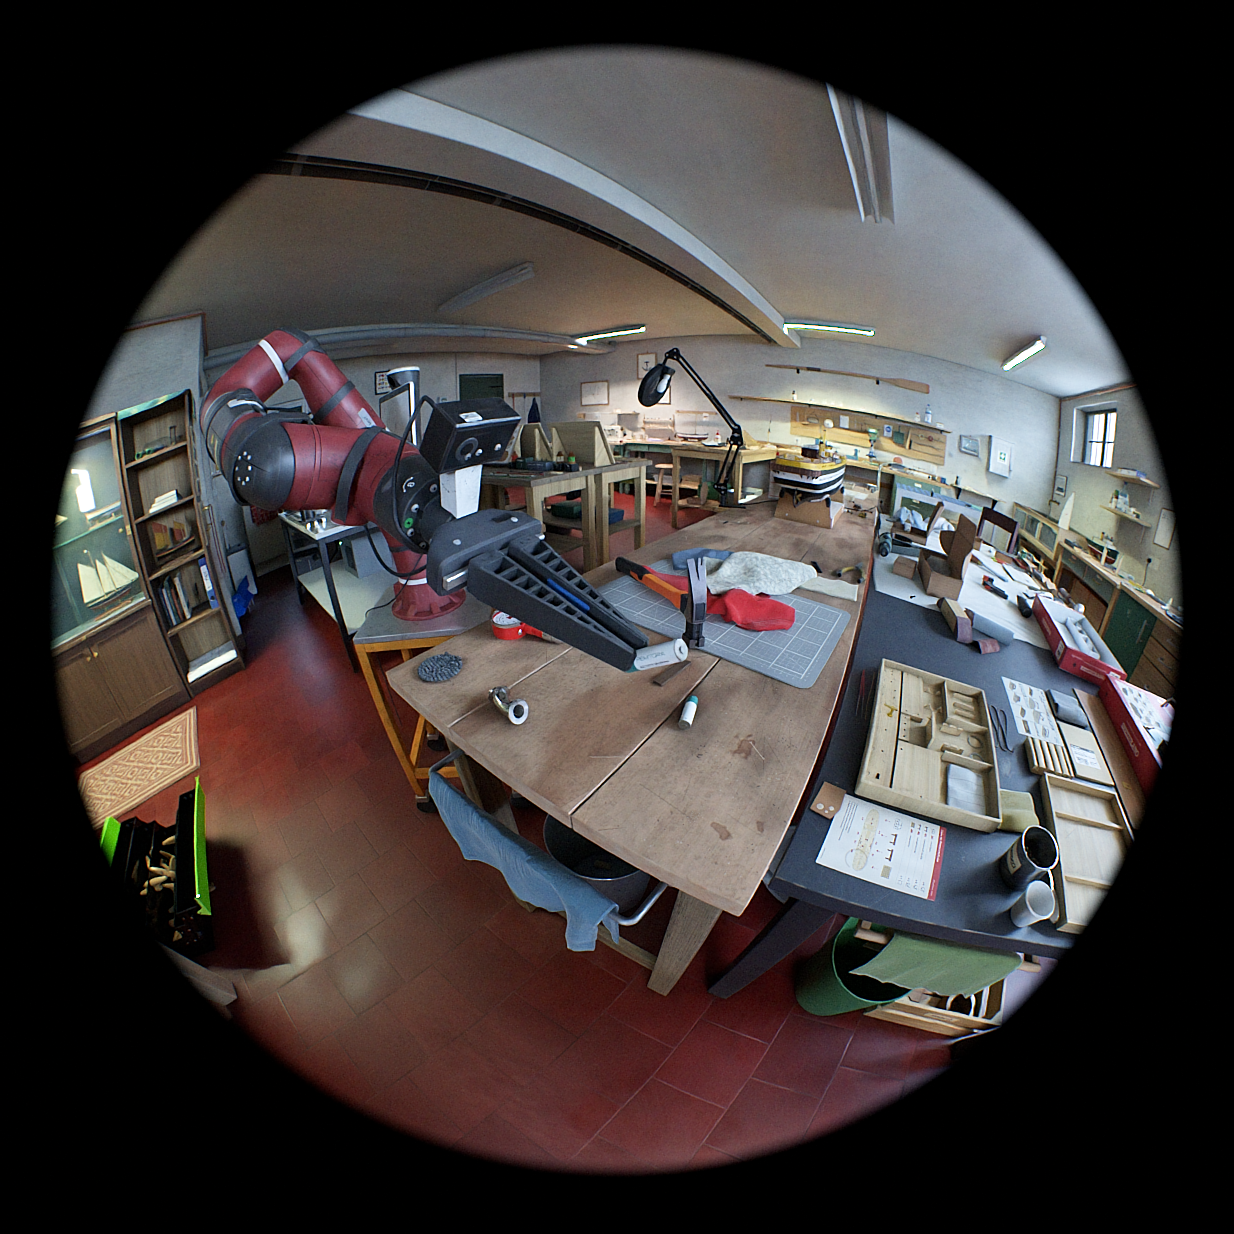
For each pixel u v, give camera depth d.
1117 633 0.943
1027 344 1.423
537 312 3.513
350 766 1.279
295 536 2.635
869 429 3.650
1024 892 0.161
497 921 0.829
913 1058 0.295
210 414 0.274
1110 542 1.248
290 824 0.963
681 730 0.458
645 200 1.280
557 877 0.365
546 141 0.735
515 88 0.409
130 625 0.987
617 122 0.635
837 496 1.592
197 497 1.317
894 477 3.673
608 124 0.648
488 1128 0.269
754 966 0.468
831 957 0.487
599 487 2.599
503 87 0.396
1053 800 0.250
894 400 3.571
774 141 0.635
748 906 0.863
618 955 0.757
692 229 1.597
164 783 0.847
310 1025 0.370
